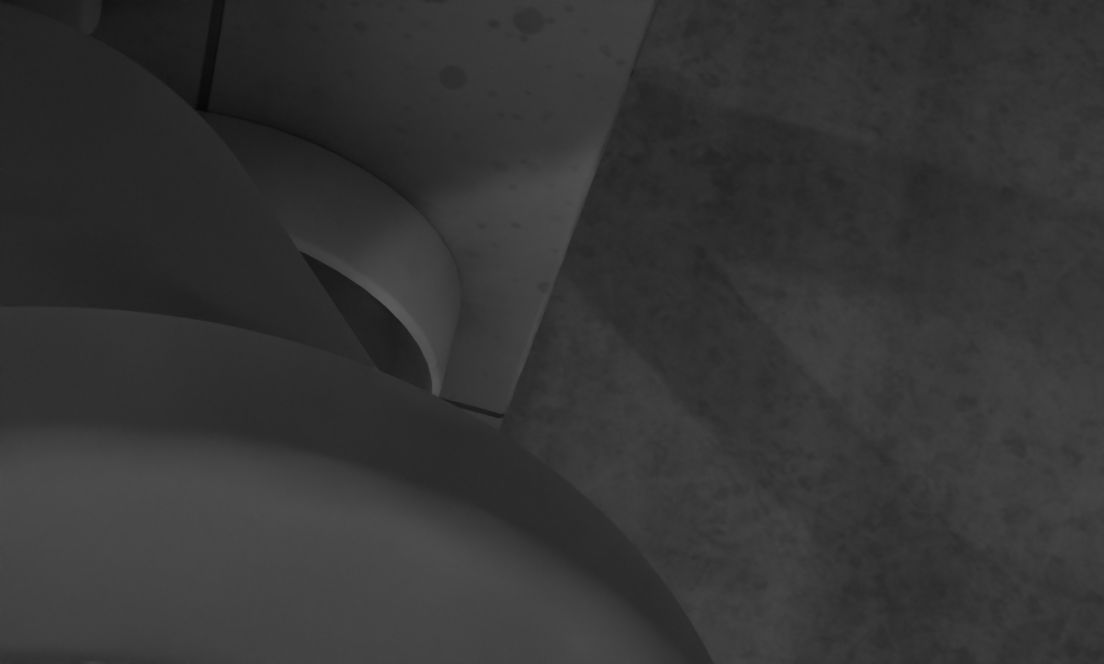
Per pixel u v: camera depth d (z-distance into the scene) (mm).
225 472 128
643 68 907
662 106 902
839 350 871
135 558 128
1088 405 877
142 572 128
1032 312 889
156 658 131
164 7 671
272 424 132
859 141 908
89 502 126
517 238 721
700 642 154
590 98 668
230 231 178
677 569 826
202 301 161
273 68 682
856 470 852
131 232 167
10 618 128
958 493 854
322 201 698
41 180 170
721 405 854
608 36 647
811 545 838
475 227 721
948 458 859
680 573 826
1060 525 855
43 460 126
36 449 126
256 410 132
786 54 919
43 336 134
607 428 844
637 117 898
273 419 132
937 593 837
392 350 705
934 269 890
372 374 141
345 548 131
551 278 733
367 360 179
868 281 884
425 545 132
